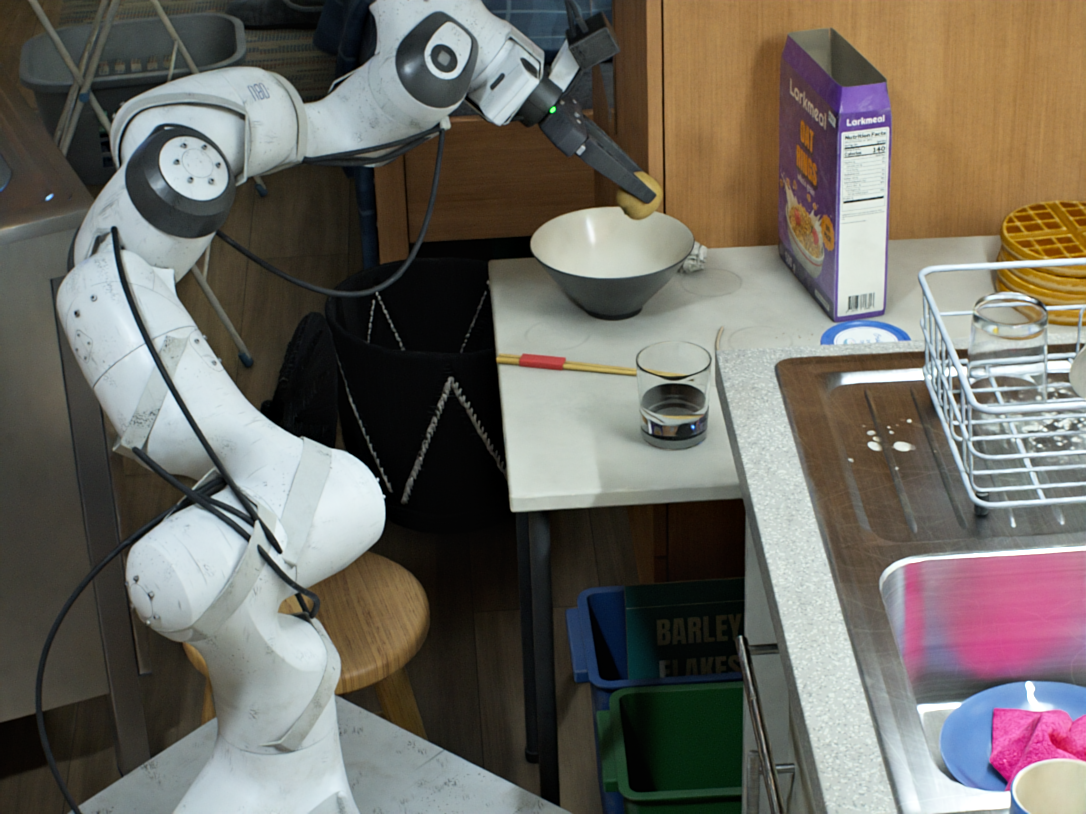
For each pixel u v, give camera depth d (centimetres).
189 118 237.0
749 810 238.8
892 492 233.0
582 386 284.7
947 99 310.8
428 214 260.2
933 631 226.3
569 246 302.1
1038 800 183.8
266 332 455.3
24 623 322.5
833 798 194.7
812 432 241.1
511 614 378.3
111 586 325.9
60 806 340.4
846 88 281.8
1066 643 228.0
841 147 284.8
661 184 313.9
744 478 236.3
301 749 232.3
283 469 224.4
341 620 298.5
